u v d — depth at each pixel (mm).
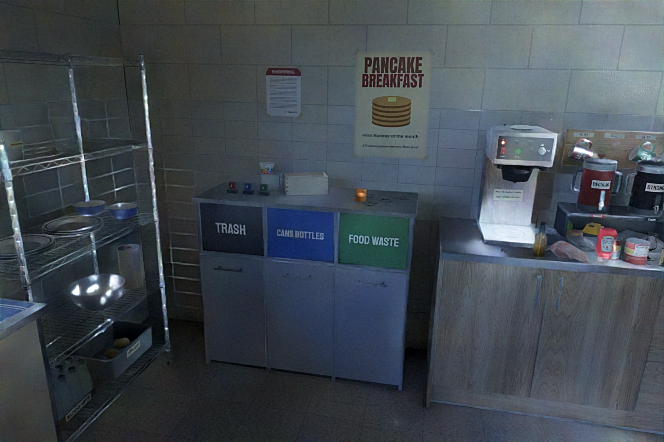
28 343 1620
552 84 2493
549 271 2196
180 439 2259
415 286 2960
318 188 2672
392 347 2568
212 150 2974
